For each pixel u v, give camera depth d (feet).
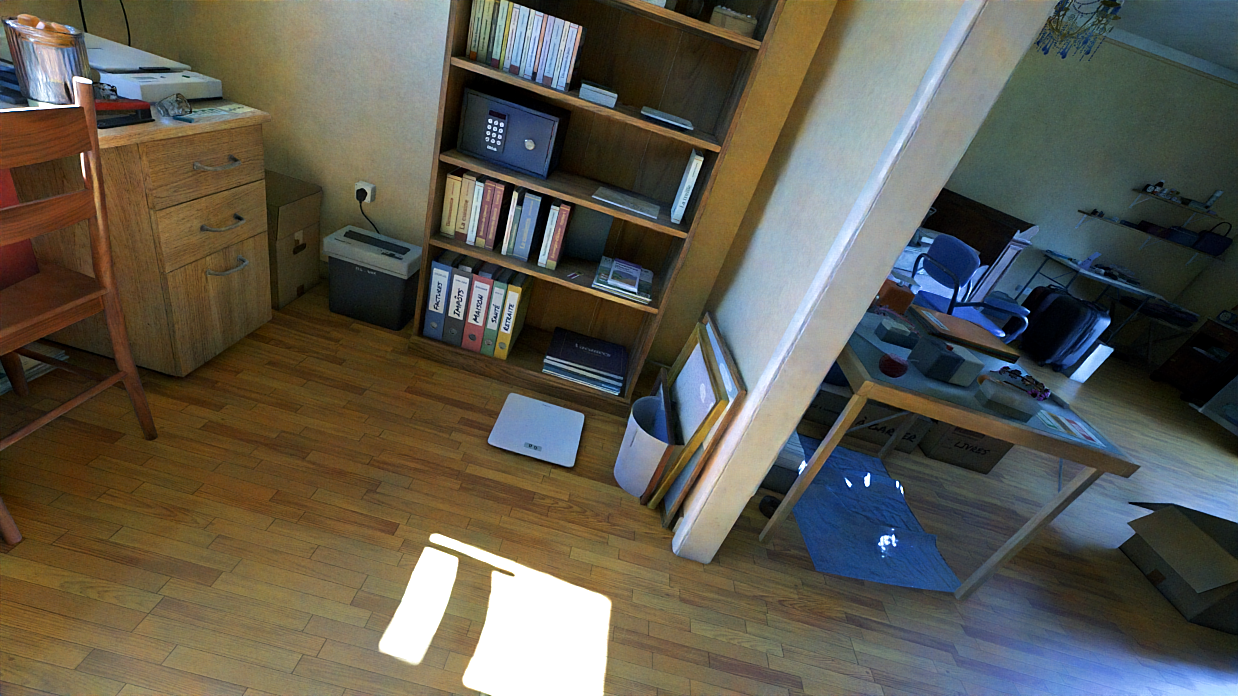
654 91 5.846
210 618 3.514
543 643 4.012
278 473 4.601
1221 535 7.209
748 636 4.574
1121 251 16.805
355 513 4.487
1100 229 16.540
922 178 3.190
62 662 3.103
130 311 4.735
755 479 4.513
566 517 5.107
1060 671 5.258
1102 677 5.351
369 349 6.434
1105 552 7.324
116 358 4.058
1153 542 6.902
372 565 4.143
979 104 2.967
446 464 5.238
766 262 5.072
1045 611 5.943
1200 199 15.835
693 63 5.673
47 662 3.084
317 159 6.711
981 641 5.292
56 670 3.065
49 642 3.164
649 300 6.005
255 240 5.513
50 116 2.936
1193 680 5.691
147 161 4.014
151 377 5.095
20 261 3.517
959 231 14.513
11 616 3.218
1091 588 6.544
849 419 4.672
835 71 4.762
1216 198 15.534
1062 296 13.942
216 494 4.270
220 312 5.316
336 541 4.226
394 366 6.296
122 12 5.468
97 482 4.072
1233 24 11.366
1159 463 10.681
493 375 6.611
